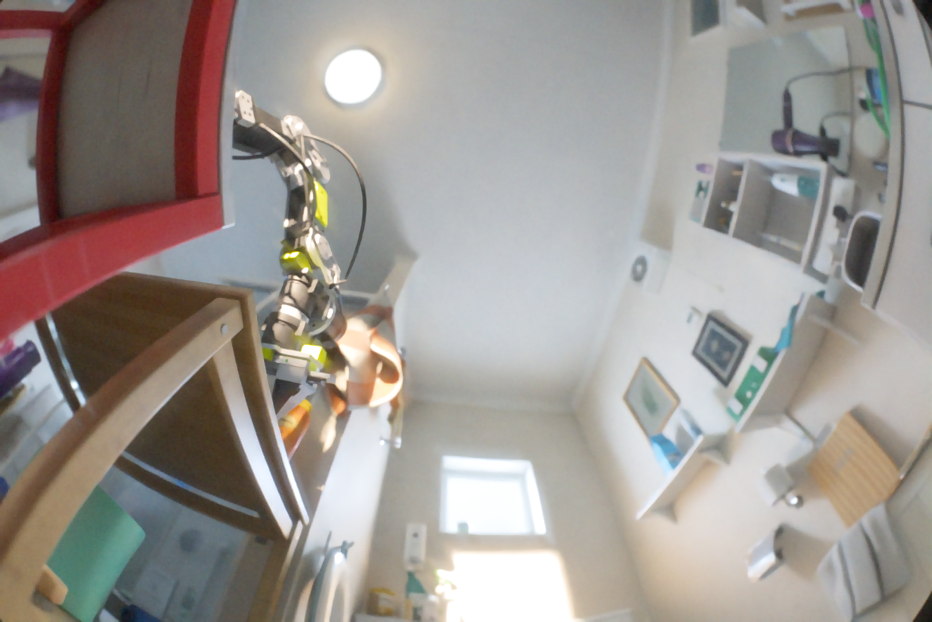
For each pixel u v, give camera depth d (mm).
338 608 441
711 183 930
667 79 1342
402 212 1768
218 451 338
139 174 176
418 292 1965
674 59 1243
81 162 157
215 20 118
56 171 152
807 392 589
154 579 329
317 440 617
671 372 1340
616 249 1852
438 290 1969
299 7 1195
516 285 1956
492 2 1242
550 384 2279
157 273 1760
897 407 238
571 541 1337
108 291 238
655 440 1232
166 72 142
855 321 434
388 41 1345
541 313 2036
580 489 1665
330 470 557
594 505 1555
